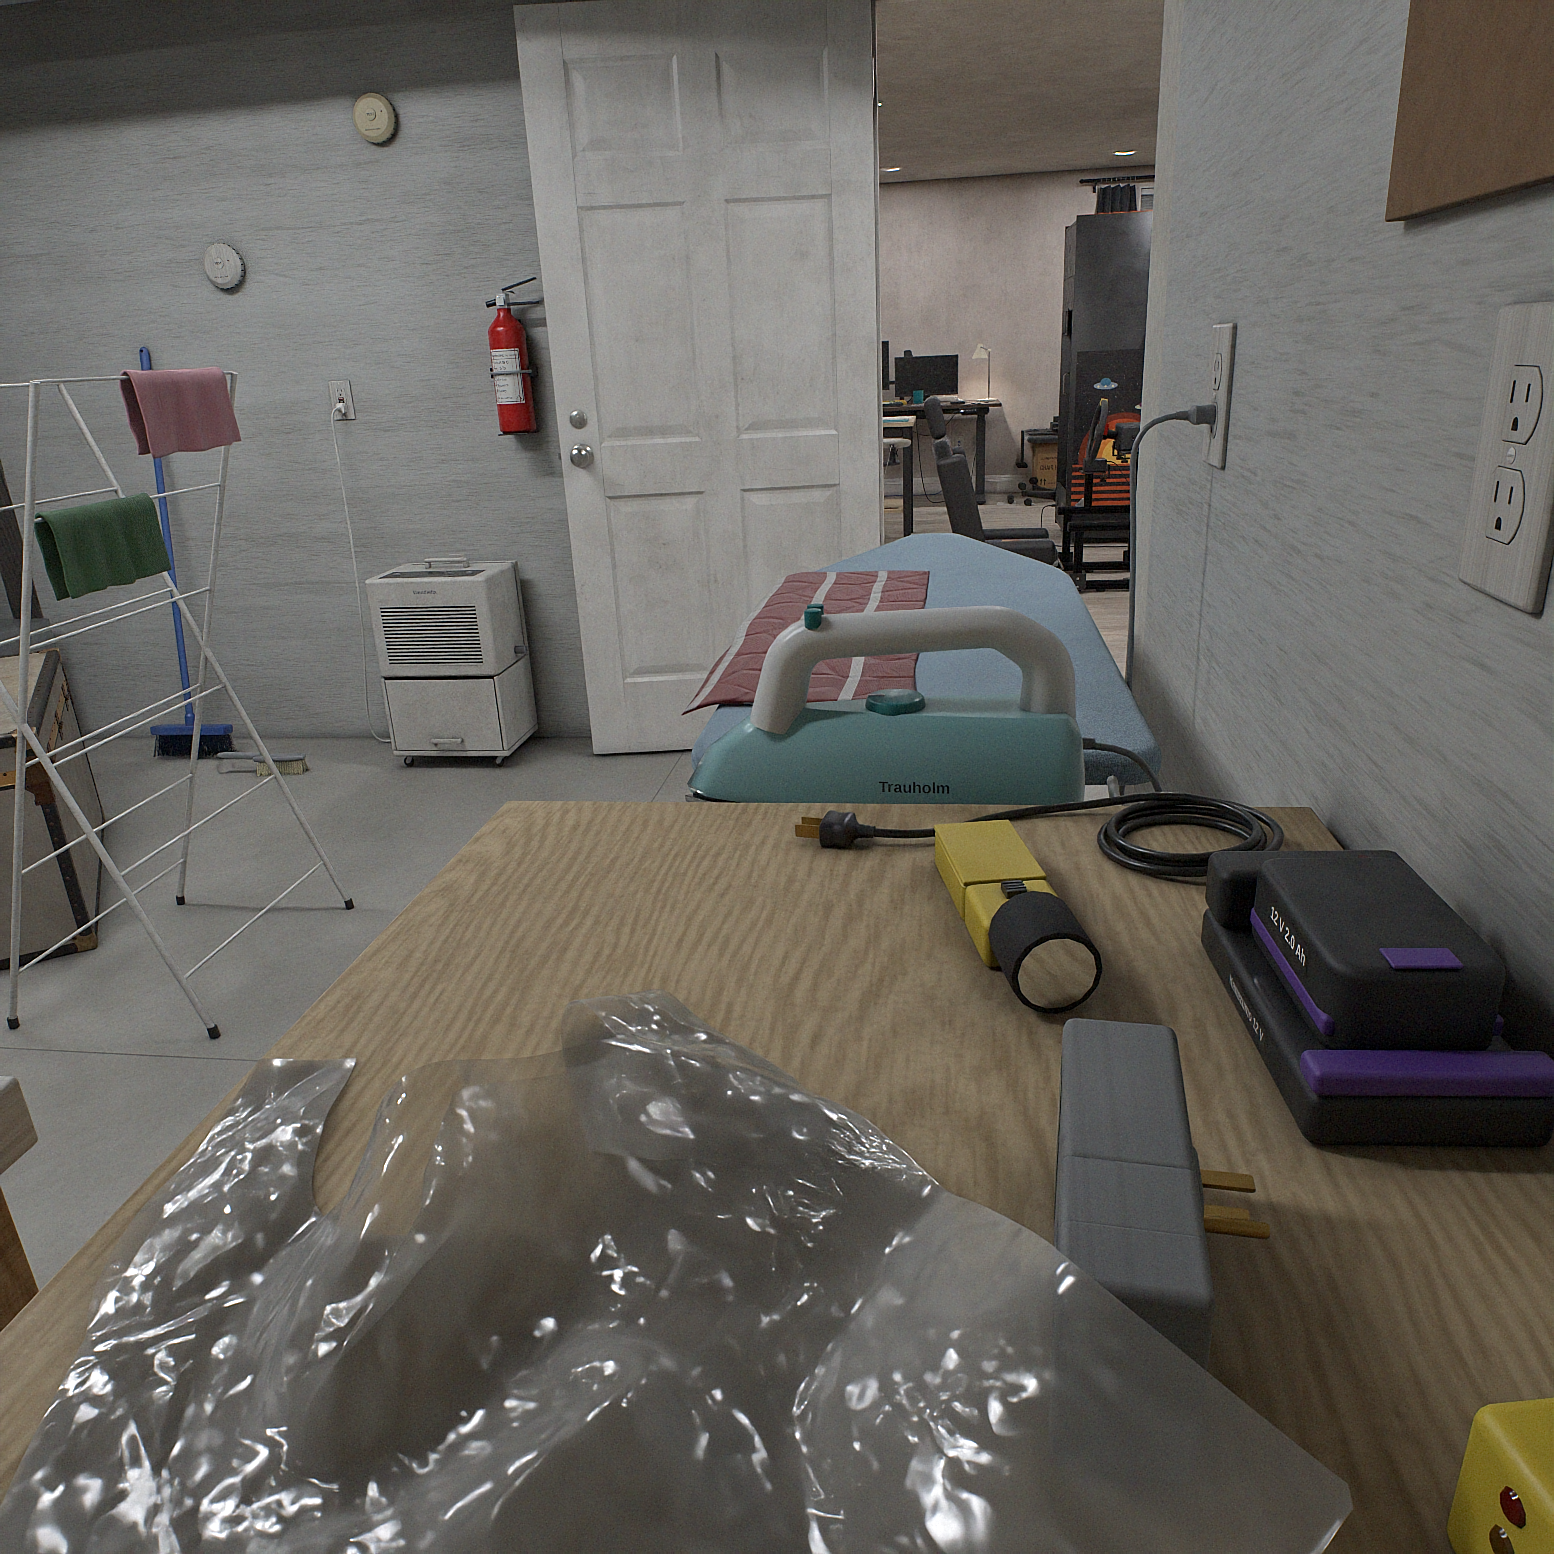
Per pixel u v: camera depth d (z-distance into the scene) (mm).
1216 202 978
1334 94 677
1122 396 6517
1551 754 433
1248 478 874
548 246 3082
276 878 2856
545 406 3438
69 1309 358
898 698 789
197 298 3467
